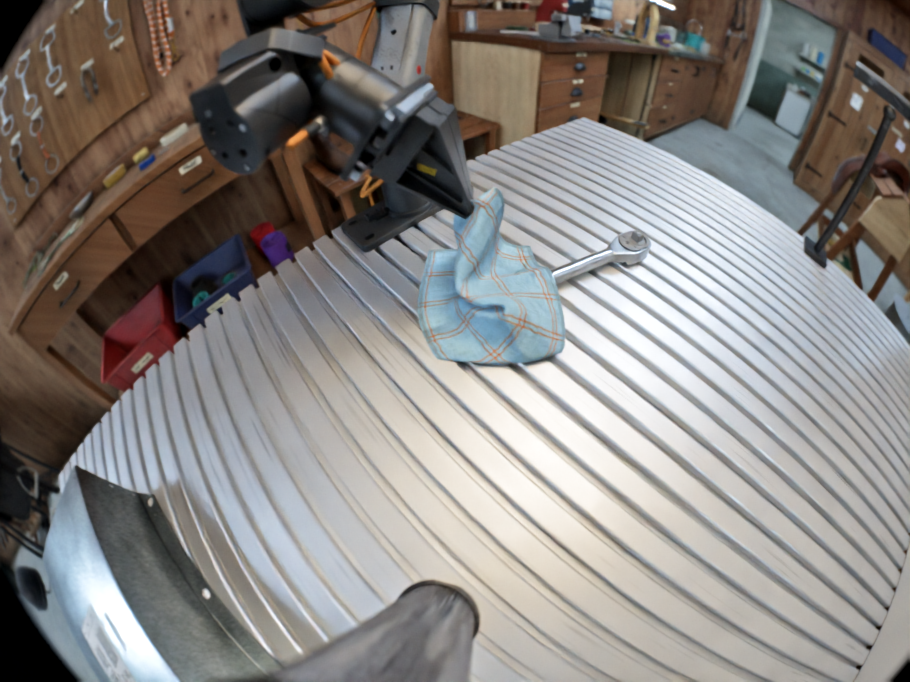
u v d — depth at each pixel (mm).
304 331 328
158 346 855
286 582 183
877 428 222
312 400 281
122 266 814
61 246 395
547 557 205
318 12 832
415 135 215
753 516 203
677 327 330
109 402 690
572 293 356
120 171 574
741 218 468
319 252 411
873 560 116
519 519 234
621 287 363
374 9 260
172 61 552
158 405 262
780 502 204
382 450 256
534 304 305
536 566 201
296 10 138
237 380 289
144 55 440
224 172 728
